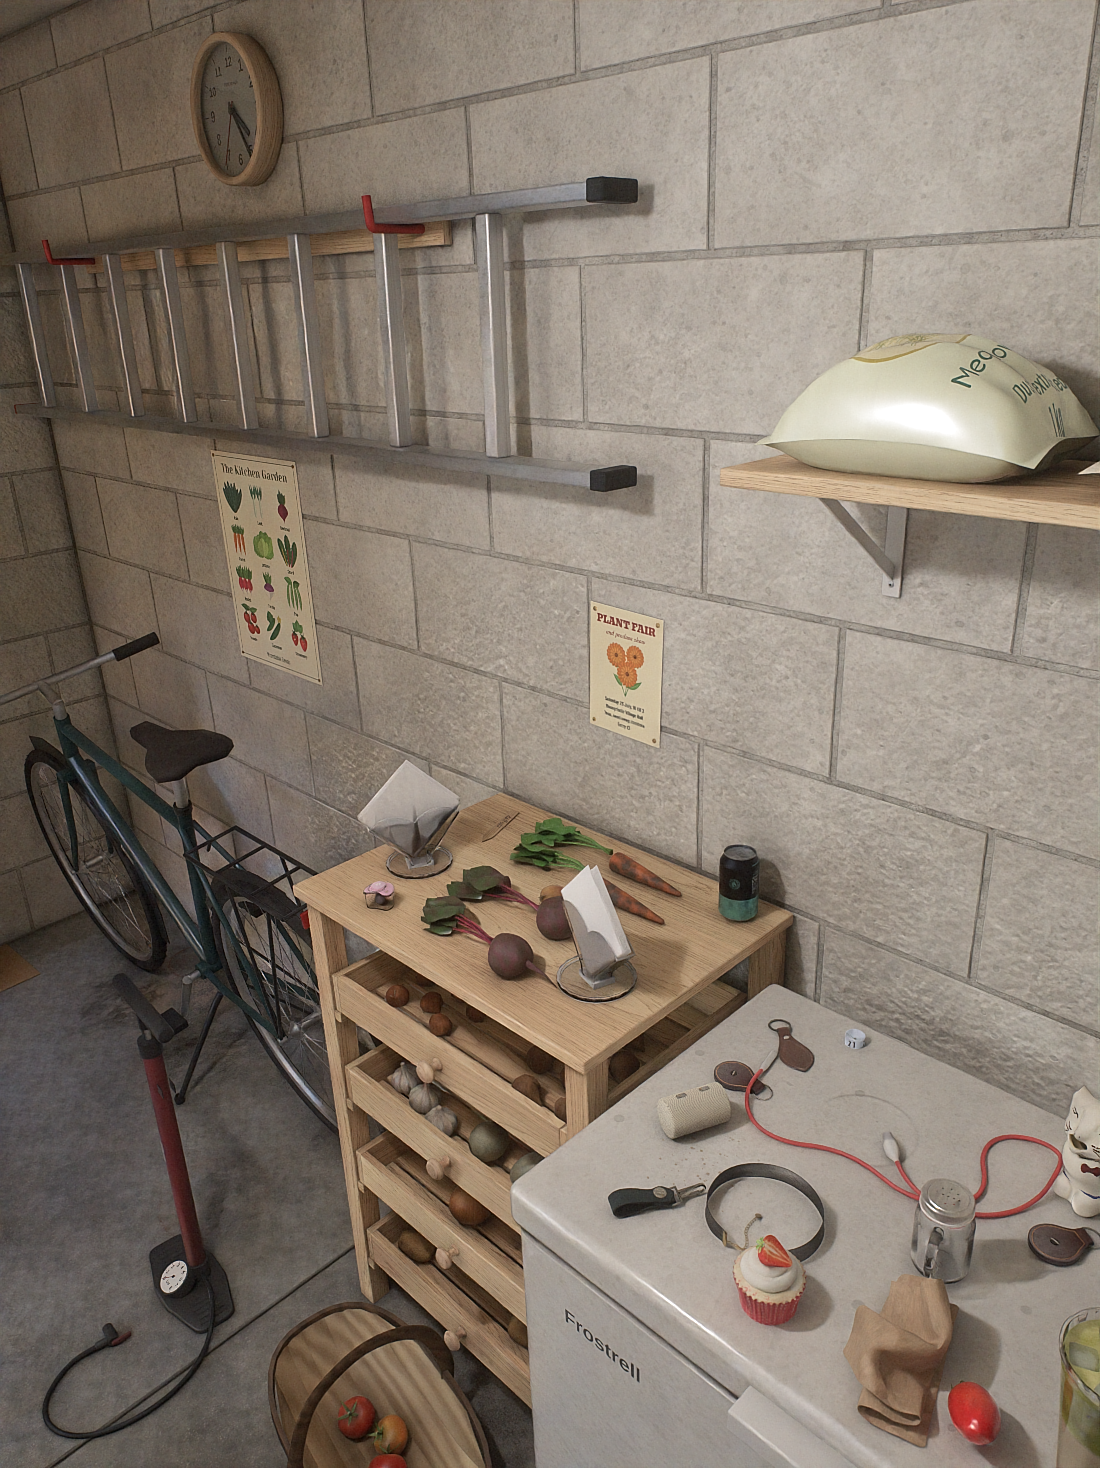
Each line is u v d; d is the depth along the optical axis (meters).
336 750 2.423
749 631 1.519
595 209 1.491
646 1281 1.085
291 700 2.501
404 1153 1.989
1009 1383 0.970
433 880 1.735
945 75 1.129
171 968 3.120
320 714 2.432
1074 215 1.086
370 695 2.258
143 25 2.121
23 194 2.708
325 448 1.929
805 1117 1.287
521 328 1.654
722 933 1.565
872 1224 1.138
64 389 2.869
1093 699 1.211
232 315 2.053
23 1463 1.800
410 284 1.800
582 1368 1.216
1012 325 1.155
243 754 2.759
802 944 1.621
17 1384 1.933
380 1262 1.984
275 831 2.760
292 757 2.579
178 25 2.046
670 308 1.453
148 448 2.632
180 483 2.569
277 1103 2.582
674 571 1.582
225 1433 1.836
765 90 1.270
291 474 2.218
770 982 1.633
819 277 1.292
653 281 1.459
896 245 1.219
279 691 2.528
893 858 1.461
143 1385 1.922
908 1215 1.147
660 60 1.358
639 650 1.676
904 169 1.186
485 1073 1.536
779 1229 1.137
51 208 2.619
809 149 1.254
